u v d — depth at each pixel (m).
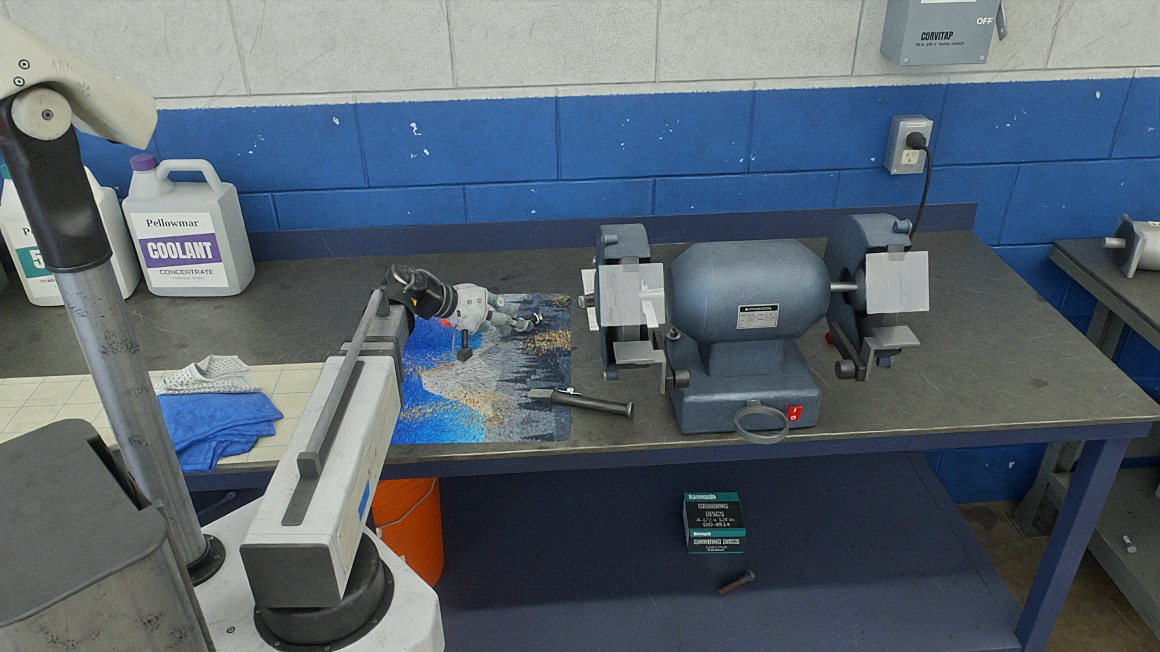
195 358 1.542
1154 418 1.368
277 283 1.782
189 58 1.646
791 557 1.925
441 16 1.640
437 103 1.726
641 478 2.156
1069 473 2.167
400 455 1.305
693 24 1.681
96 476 0.766
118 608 0.689
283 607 0.940
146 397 0.923
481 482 2.150
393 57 1.673
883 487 2.117
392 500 1.648
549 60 1.697
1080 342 1.552
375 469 1.071
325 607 0.940
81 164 0.803
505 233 1.877
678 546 1.957
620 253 1.217
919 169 1.823
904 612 1.791
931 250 1.875
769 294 1.245
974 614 1.784
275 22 1.624
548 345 1.563
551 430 1.351
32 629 0.644
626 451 1.358
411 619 0.988
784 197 1.888
